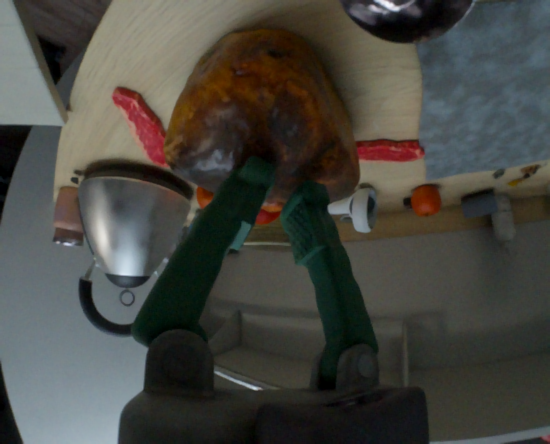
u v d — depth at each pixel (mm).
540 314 231
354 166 136
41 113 89
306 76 80
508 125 118
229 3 72
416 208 332
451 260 425
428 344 414
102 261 244
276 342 651
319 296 90
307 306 621
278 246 632
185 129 98
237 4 73
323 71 114
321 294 89
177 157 114
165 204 281
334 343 73
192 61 112
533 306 252
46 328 281
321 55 112
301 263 102
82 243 315
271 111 83
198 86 85
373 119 177
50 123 105
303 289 638
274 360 587
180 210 318
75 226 291
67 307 351
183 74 123
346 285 84
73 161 205
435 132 171
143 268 282
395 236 505
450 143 183
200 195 280
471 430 137
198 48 102
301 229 102
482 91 97
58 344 298
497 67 67
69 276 373
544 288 238
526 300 271
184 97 93
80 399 292
